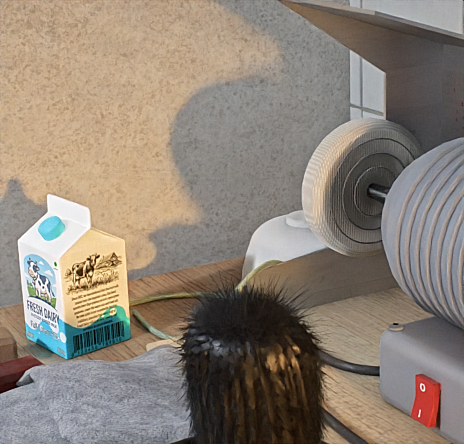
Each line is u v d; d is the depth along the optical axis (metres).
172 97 1.117
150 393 0.719
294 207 1.213
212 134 1.147
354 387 0.815
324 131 1.208
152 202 1.135
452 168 0.722
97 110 1.085
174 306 1.029
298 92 1.181
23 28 1.033
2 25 1.023
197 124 1.137
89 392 0.717
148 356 0.822
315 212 0.841
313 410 0.515
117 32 1.075
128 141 1.107
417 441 0.740
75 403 0.703
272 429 0.513
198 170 1.150
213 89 1.136
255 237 1.049
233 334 0.506
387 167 0.859
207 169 1.154
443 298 0.717
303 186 0.847
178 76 1.115
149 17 1.086
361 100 1.197
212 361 0.505
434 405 0.727
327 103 1.201
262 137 1.175
